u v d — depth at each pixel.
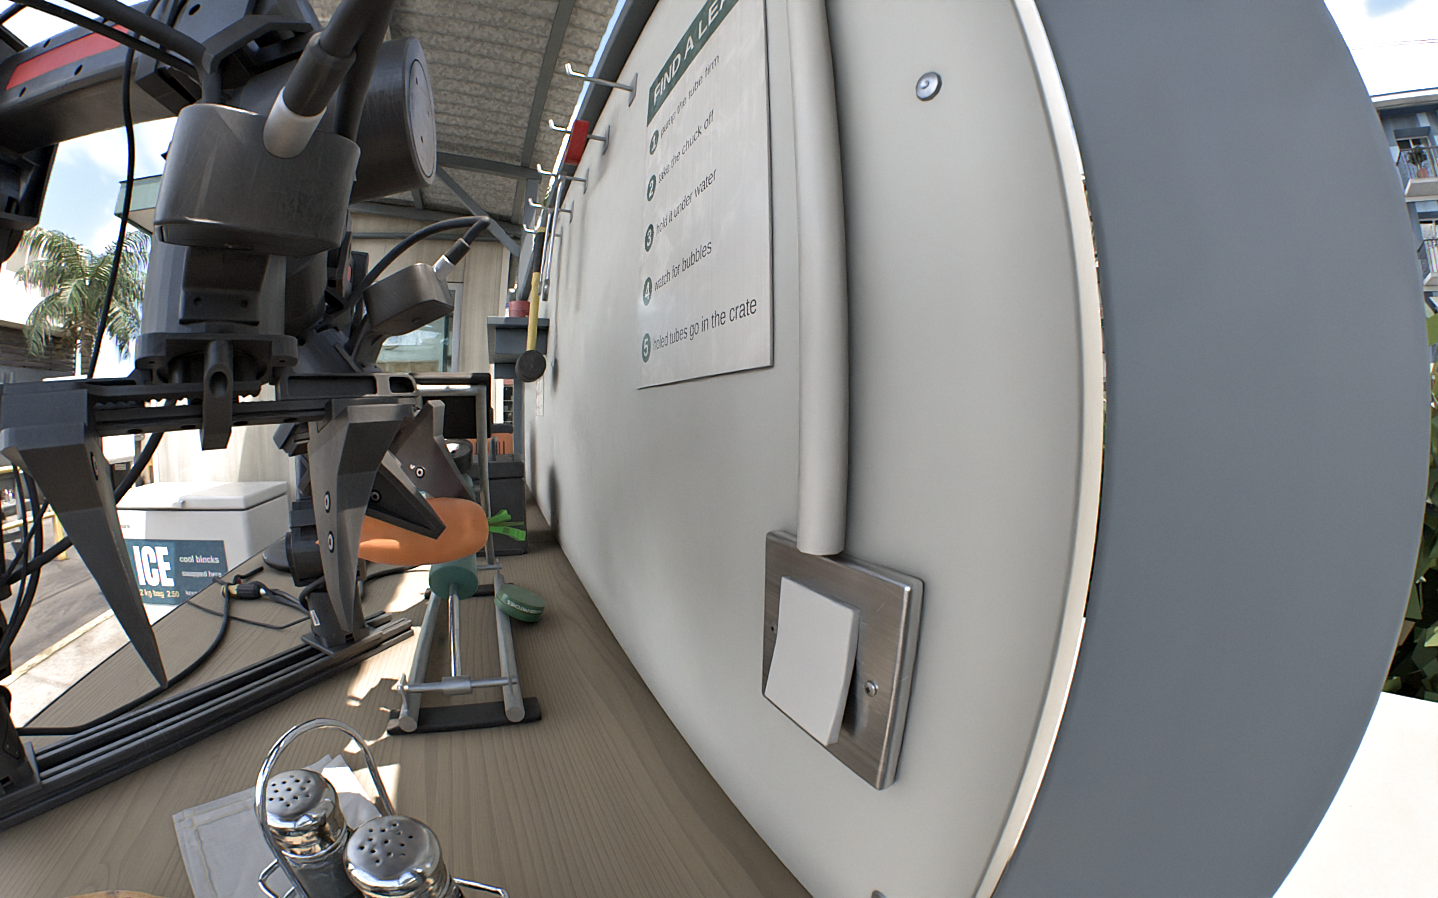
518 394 1.783
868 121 0.154
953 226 0.128
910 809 0.138
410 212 2.049
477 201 2.112
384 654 0.414
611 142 0.531
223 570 1.304
